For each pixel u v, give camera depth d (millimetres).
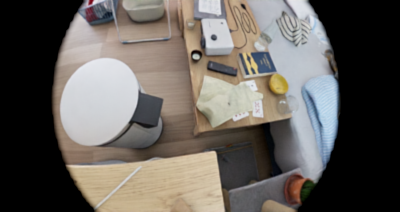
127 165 225
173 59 1177
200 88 617
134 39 1206
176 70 1143
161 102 448
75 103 376
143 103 424
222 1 851
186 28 755
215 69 660
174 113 1016
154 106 435
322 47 872
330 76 728
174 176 229
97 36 1177
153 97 441
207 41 640
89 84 402
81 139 350
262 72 677
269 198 472
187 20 778
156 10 1193
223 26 688
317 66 774
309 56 814
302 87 683
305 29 767
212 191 227
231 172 887
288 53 758
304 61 776
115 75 425
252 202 462
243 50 748
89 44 1138
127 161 865
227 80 668
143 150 902
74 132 351
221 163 901
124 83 421
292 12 955
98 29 1207
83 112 371
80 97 384
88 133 356
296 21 722
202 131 569
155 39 1210
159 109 439
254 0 918
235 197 464
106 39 1175
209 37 649
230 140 996
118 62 450
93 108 379
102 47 1141
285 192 466
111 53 1129
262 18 859
